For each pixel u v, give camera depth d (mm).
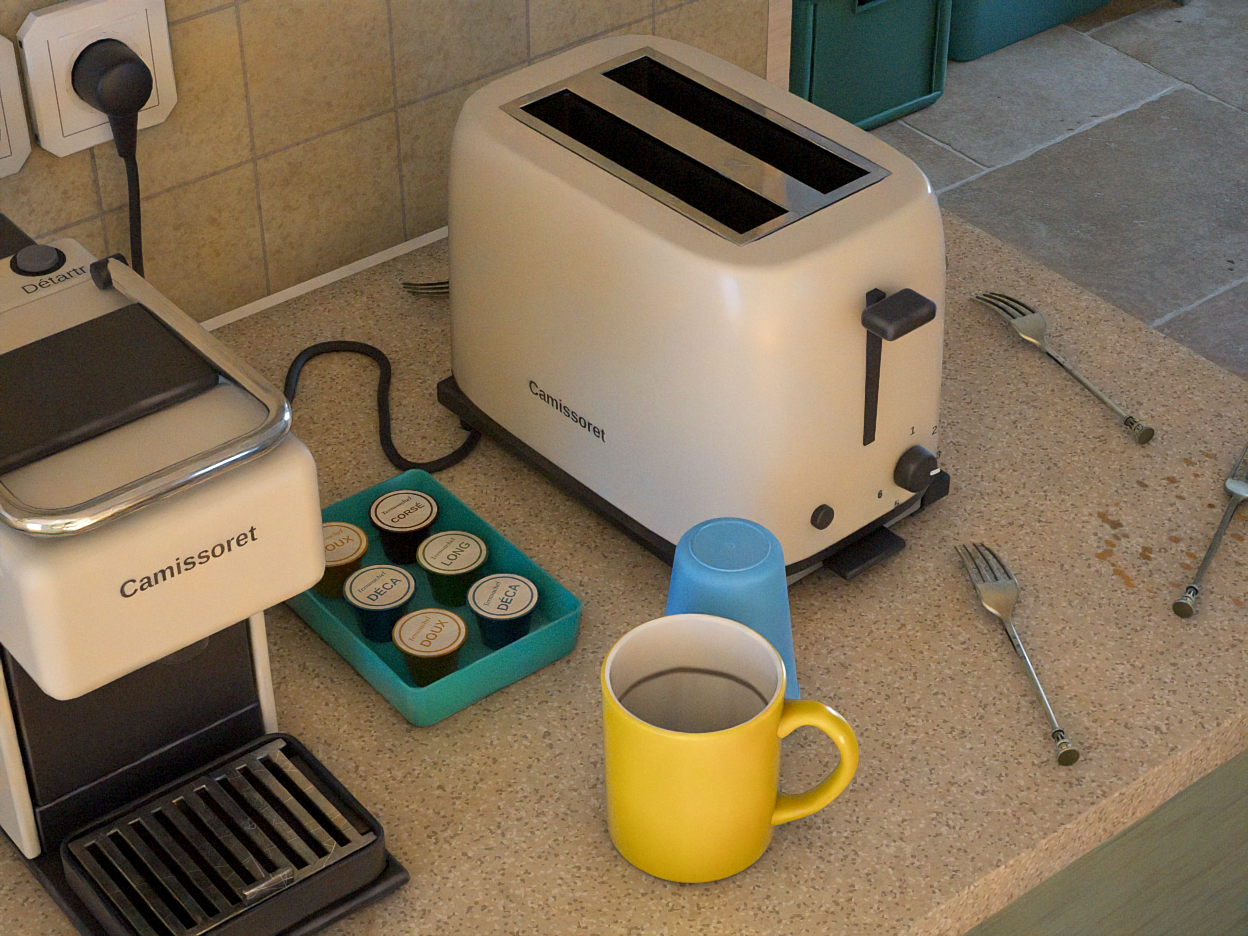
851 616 1220
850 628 1213
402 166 1472
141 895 1022
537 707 1167
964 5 3592
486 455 1332
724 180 1181
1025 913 1227
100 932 1034
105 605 927
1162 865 1304
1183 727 1153
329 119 1419
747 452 1161
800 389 1146
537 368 1249
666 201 1159
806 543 1204
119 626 936
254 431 938
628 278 1157
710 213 1201
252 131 1387
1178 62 3647
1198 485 1306
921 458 1219
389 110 1444
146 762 1083
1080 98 3557
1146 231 3255
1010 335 1424
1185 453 1329
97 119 1305
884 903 1064
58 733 1040
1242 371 2986
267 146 1400
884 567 1251
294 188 1427
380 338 1426
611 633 1211
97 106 1277
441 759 1139
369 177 1460
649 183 1173
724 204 1189
